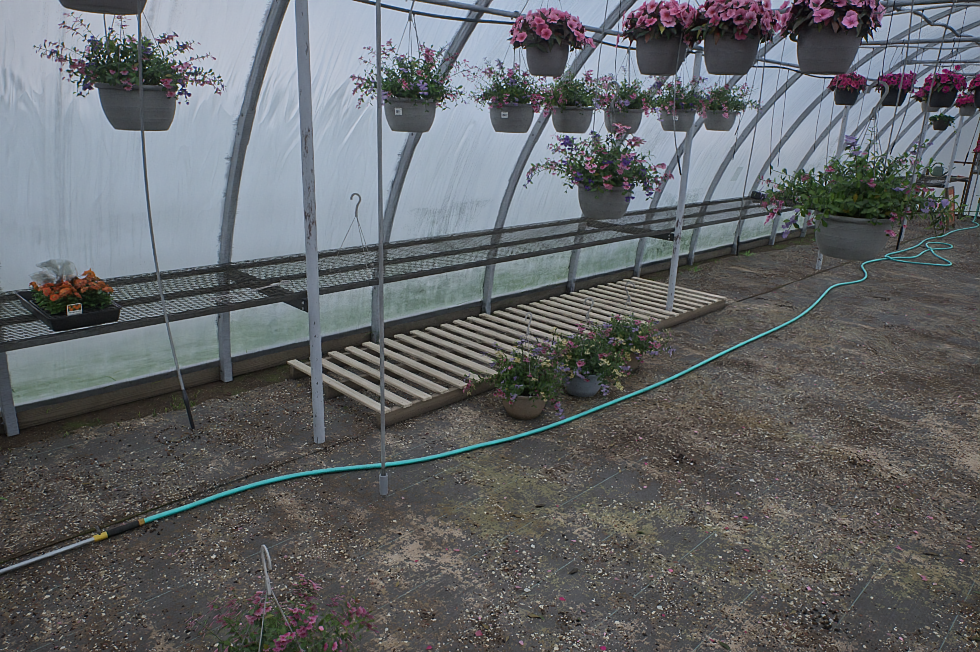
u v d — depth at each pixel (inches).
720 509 129.70
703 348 220.38
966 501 135.54
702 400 179.65
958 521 128.52
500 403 173.16
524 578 108.47
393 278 157.07
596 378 176.25
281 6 128.42
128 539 114.26
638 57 127.49
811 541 120.78
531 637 96.30
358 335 209.21
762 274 330.01
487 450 148.95
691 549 117.32
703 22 116.58
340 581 106.18
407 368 188.13
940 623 101.76
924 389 192.83
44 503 123.38
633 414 169.67
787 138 344.90
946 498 136.38
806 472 144.60
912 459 151.92
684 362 207.11
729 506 130.82
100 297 116.10
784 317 258.78
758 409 175.34
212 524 119.22
